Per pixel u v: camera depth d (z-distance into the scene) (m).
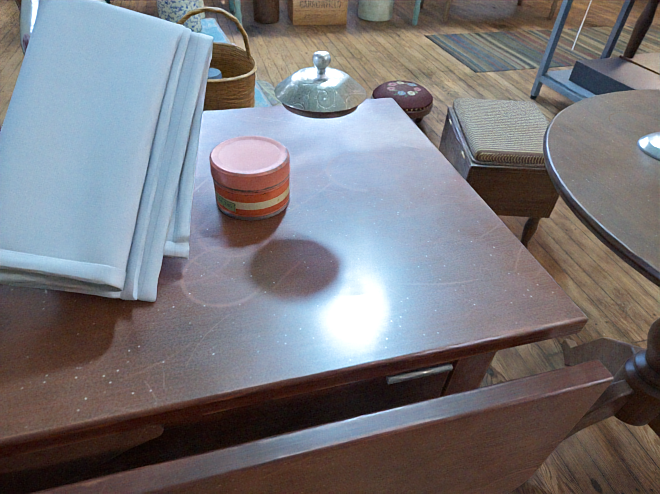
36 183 0.301
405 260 0.383
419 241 0.402
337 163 0.498
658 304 1.363
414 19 3.500
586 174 0.562
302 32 3.272
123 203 0.313
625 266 1.487
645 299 1.377
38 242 0.292
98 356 0.299
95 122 0.328
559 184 0.549
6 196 0.291
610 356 0.954
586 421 0.842
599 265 1.486
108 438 0.306
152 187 0.341
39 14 0.336
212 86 1.124
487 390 0.314
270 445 0.279
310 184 0.464
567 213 1.701
